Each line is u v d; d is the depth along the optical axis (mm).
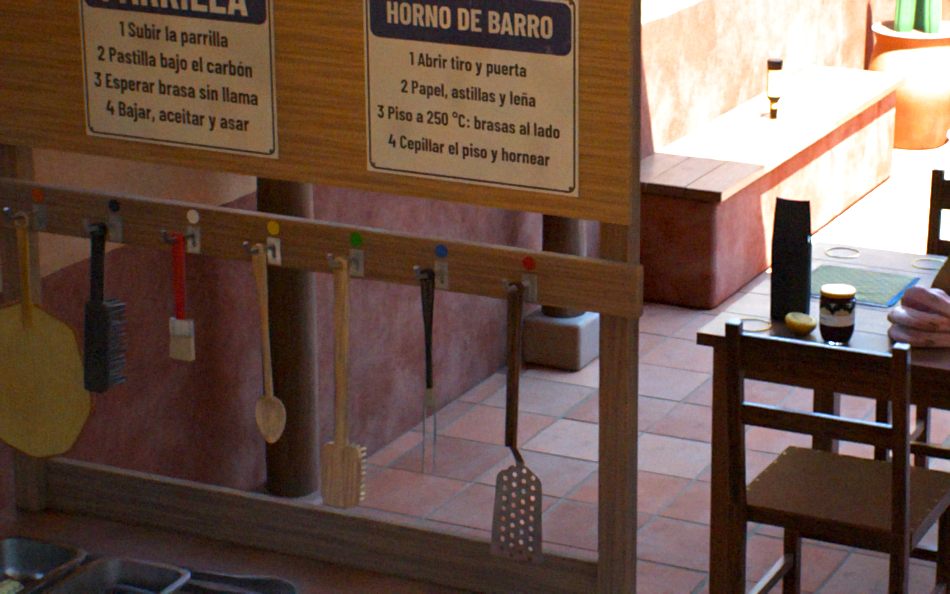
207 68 3622
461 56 3433
